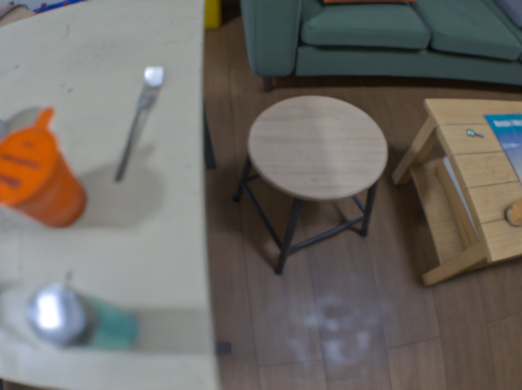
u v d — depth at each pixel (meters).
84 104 0.467
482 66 1.263
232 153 1.304
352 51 1.199
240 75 1.507
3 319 0.313
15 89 0.494
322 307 1.036
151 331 0.321
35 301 0.208
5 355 0.291
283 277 1.084
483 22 1.135
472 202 0.740
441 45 1.130
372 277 1.081
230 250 1.125
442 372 0.912
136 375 0.297
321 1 1.118
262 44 1.123
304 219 1.179
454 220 1.017
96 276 0.347
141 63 0.507
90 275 0.347
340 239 1.145
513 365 0.894
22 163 0.293
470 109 0.879
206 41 1.637
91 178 0.406
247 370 0.939
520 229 0.701
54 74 0.506
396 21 1.088
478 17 1.152
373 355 0.956
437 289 1.054
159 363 0.305
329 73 1.306
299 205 0.761
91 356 0.303
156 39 0.538
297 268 1.098
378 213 1.190
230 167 1.275
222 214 1.186
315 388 0.909
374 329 0.998
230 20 1.734
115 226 0.376
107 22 0.577
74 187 0.349
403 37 1.097
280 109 0.817
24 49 0.555
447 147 0.822
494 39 1.103
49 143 0.304
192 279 0.349
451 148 0.809
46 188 0.294
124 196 0.394
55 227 0.363
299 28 1.134
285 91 1.460
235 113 1.397
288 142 0.771
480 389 0.865
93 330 0.212
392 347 0.966
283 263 1.018
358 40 1.113
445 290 1.051
